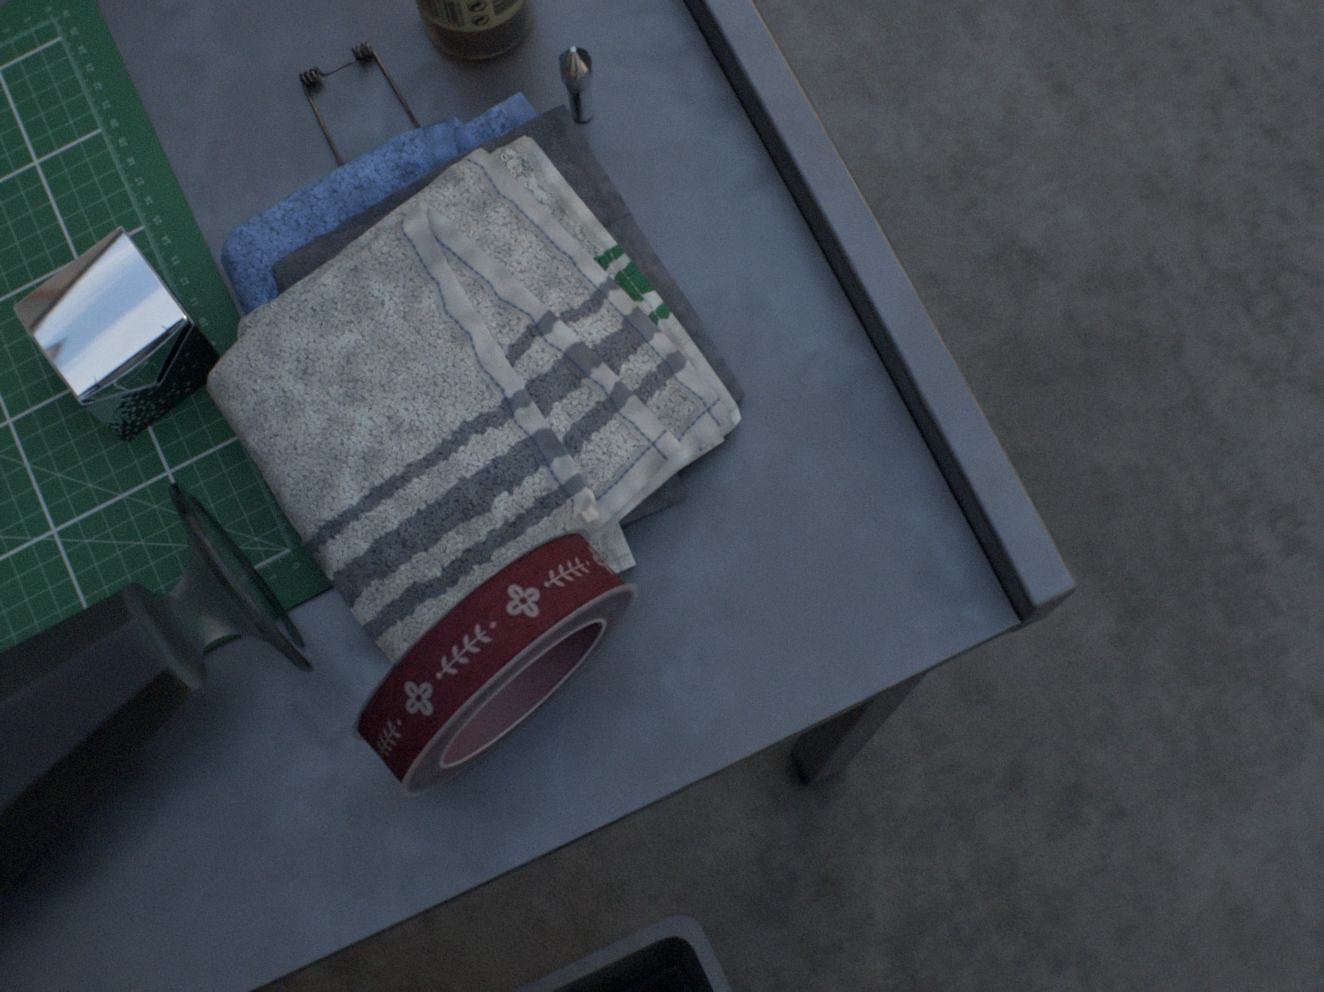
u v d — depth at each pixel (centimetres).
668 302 63.7
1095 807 143.5
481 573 58.7
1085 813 143.4
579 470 58.7
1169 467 151.0
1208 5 163.1
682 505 63.1
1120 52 162.0
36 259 66.5
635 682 61.5
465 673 51.5
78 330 60.0
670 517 63.0
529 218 61.3
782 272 65.4
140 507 63.7
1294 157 158.5
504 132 66.1
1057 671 146.7
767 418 63.9
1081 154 159.3
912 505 62.8
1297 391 152.4
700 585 62.3
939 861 142.9
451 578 58.7
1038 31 162.9
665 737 60.9
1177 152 159.0
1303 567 148.2
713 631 61.9
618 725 61.1
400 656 59.7
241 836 60.6
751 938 141.9
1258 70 161.0
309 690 61.9
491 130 66.0
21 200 67.2
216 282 65.9
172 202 66.9
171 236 66.5
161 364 61.3
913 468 63.2
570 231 63.1
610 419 59.5
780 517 62.9
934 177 159.2
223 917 59.8
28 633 62.6
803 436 63.7
